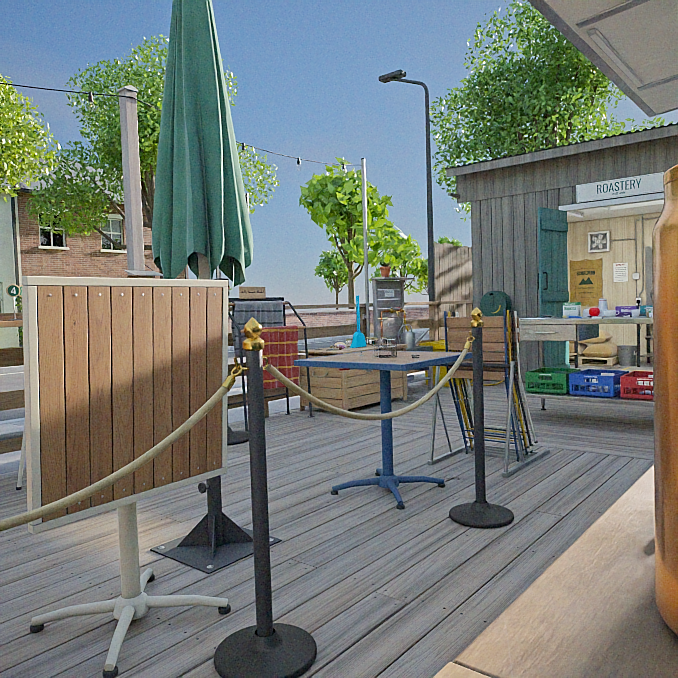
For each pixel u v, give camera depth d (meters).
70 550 2.598
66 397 1.674
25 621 2.003
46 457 1.641
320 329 6.283
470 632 1.846
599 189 6.698
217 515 2.562
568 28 1.772
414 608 2.003
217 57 2.473
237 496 3.275
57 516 1.678
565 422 4.956
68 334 1.666
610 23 1.774
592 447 4.097
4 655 1.805
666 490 0.198
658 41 1.926
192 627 1.929
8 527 1.192
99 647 1.832
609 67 2.084
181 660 1.748
